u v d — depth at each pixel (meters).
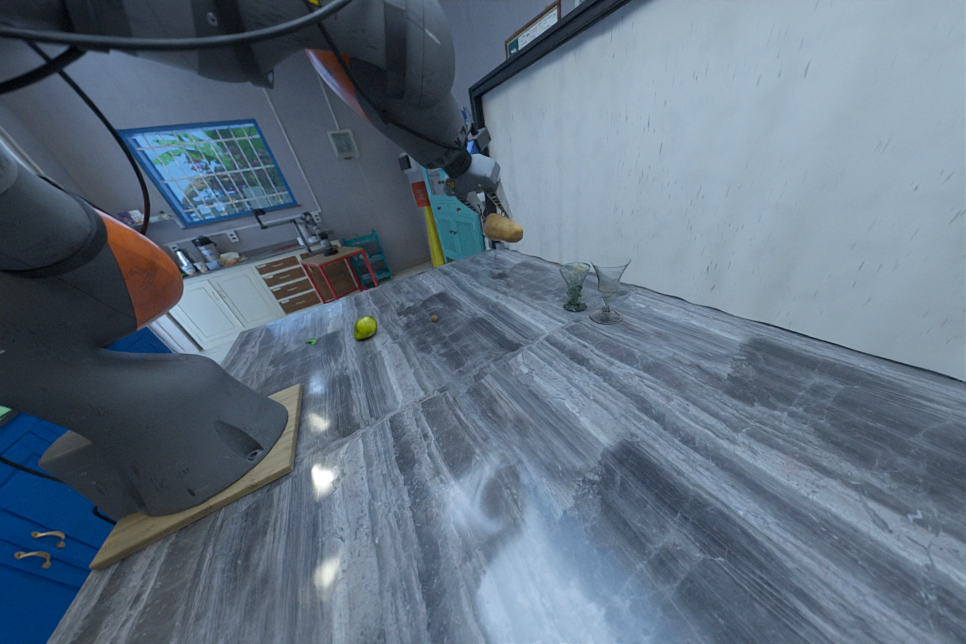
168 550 0.406
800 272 0.534
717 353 0.558
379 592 0.323
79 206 0.311
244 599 0.339
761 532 0.311
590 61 0.723
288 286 3.351
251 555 0.381
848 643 0.238
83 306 0.335
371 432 0.535
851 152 0.432
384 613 0.306
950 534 0.284
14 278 0.299
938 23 0.342
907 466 0.340
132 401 0.383
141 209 2.844
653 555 0.310
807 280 0.530
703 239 0.653
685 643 0.253
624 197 0.783
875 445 0.366
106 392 0.366
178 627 0.327
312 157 3.425
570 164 0.910
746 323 0.622
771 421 0.418
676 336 0.625
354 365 0.750
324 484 0.456
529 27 1.504
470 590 0.311
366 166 3.768
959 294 0.398
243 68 0.227
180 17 0.190
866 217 0.444
